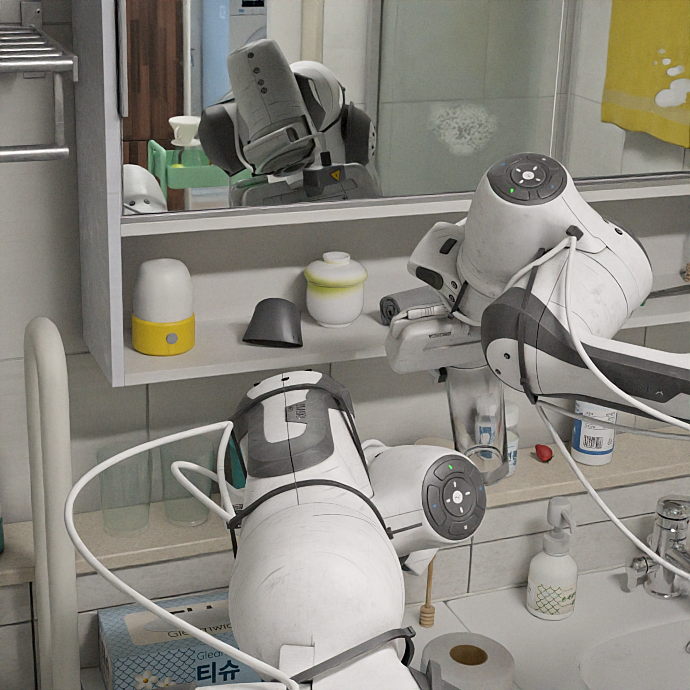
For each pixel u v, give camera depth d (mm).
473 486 1103
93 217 1544
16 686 1682
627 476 1928
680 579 1916
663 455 1984
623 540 1982
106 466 956
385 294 1811
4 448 1689
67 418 1437
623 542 1983
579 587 1936
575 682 1715
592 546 1963
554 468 1931
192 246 1685
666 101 1722
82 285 1647
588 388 1152
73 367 1688
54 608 1507
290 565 763
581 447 1936
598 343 1137
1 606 1637
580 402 1921
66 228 1625
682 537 1885
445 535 1084
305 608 752
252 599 764
